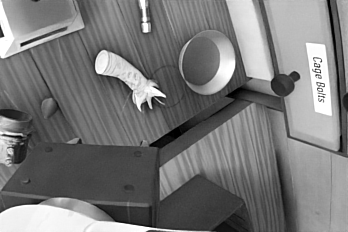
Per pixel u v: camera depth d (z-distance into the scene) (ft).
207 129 1.756
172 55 1.603
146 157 0.694
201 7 1.625
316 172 2.020
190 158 1.684
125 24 1.406
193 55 1.643
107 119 1.485
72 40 1.283
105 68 1.303
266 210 2.299
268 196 2.255
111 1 1.334
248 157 1.976
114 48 1.409
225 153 1.837
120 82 1.474
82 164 0.654
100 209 0.543
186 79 1.658
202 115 2.839
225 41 1.668
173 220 1.491
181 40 1.610
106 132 1.500
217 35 1.632
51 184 0.579
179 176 1.673
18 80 1.191
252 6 1.577
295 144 2.045
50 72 1.265
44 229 0.389
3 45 1.077
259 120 1.942
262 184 2.159
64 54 1.280
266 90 1.982
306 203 2.308
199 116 2.894
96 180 0.603
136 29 1.446
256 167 2.058
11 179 0.581
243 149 1.925
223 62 1.754
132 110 1.553
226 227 1.829
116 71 1.344
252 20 1.636
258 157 2.040
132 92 1.526
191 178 1.726
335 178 1.895
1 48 1.091
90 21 1.306
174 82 1.655
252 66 1.856
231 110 1.859
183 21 1.585
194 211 1.504
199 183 1.671
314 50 0.882
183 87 1.698
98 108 1.443
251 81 2.048
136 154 0.693
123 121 1.539
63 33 1.217
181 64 1.545
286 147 2.141
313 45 0.874
